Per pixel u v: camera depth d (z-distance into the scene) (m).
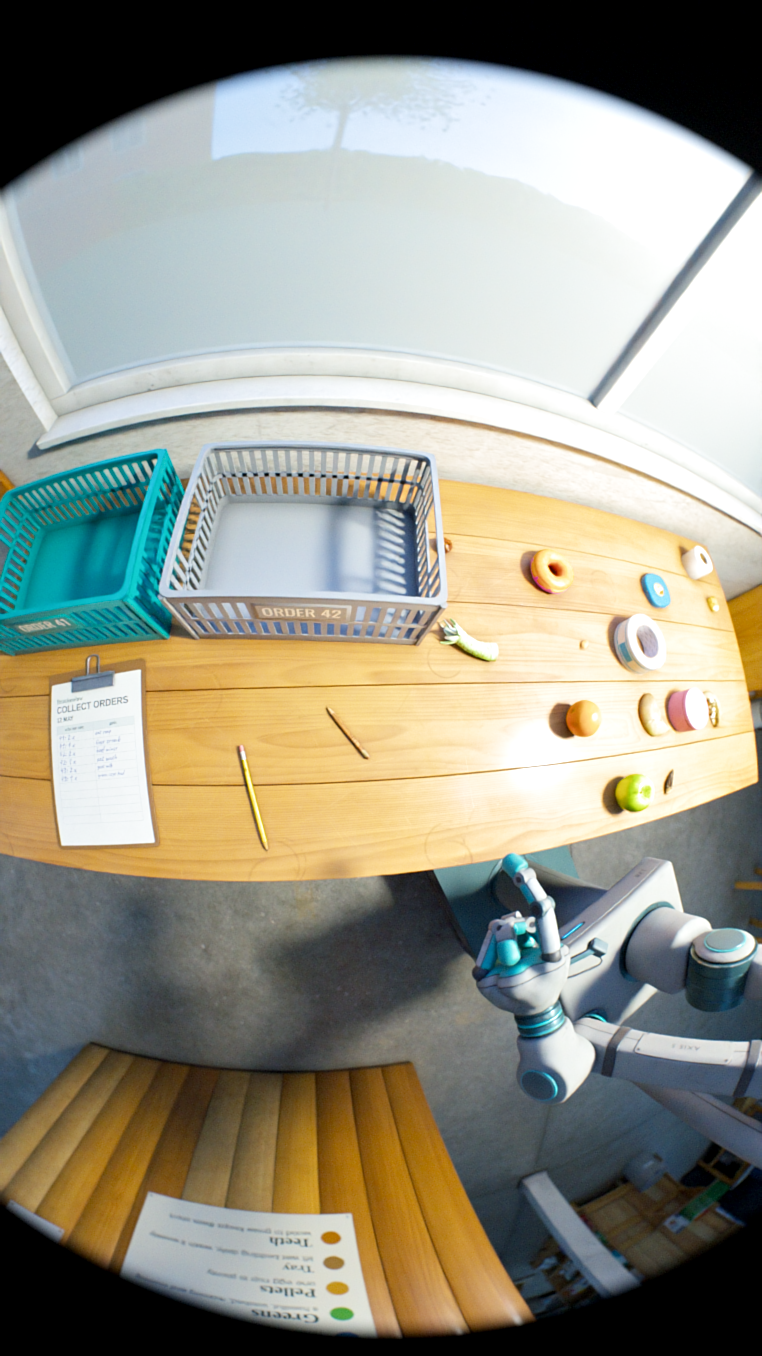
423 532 0.621
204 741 0.563
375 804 0.591
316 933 1.227
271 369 0.491
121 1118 0.511
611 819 0.657
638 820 0.668
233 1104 0.784
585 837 0.640
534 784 0.643
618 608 0.766
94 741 0.522
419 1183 0.466
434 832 0.597
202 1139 0.557
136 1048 0.934
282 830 0.558
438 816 0.604
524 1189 0.866
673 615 0.805
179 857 0.517
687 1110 0.172
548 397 0.566
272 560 0.640
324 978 1.189
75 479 0.464
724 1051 0.173
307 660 0.619
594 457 0.669
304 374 0.515
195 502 0.644
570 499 0.830
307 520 0.668
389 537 0.689
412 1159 0.578
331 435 0.629
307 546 0.656
